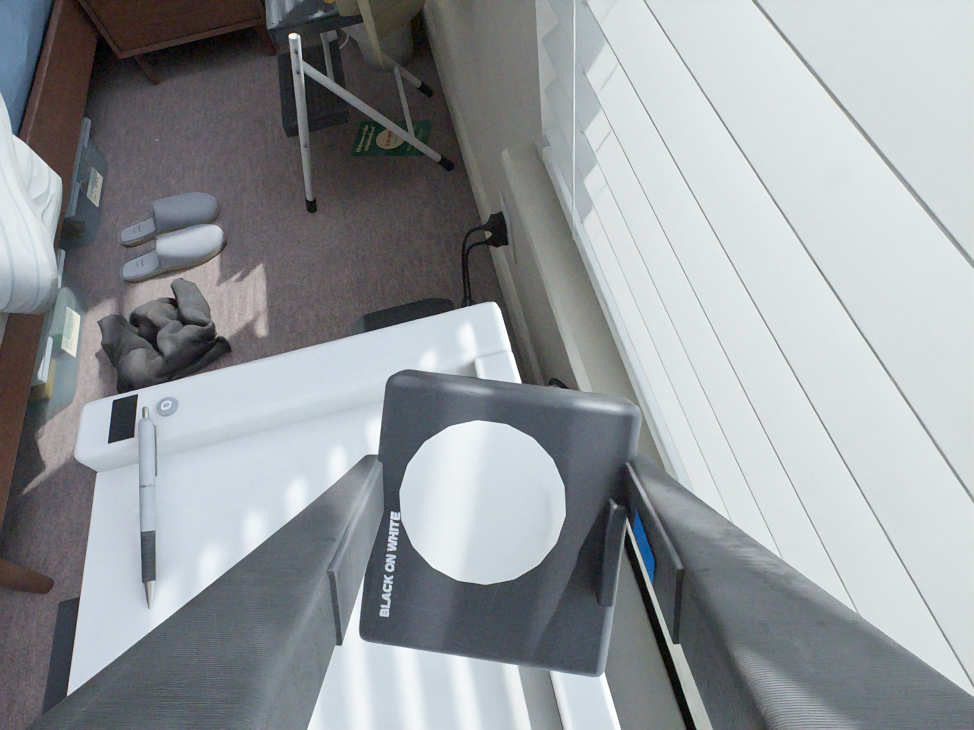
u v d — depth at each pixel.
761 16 0.226
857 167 0.188
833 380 0.209
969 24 0.146
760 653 0.083
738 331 0.273
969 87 0.142
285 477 0.463
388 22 0.941
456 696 0.375
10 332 1.289
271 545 0.113
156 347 1.546
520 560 0.149
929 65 0.149
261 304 1.590
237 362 1.507
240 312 1.586
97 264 1.743
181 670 0.083
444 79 1.689
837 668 0.080
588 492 0.146
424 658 0.388
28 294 1.141
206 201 1.742
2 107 1.223
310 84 1.617
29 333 1.343
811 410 0.245
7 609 1.270
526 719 0.364
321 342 1.504
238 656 0.085
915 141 0.146
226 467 0.474
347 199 1.743
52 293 1.182
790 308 0.225
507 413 0.146
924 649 0.203
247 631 0.090
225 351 1.504
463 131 1.550
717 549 0.107
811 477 0.238
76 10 1.896
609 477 0.146
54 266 1.165
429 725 0.369
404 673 0.385
